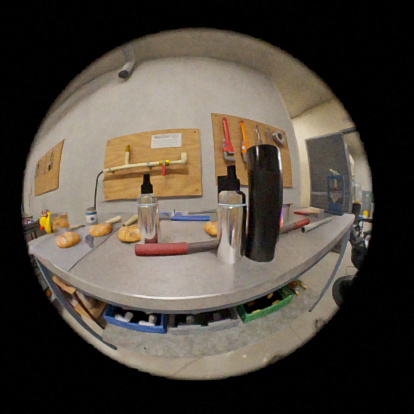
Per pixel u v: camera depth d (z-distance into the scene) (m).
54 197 0.580
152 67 0.561
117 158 0.648
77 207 0.650
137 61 0.498
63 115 0.437
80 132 0.567
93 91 0.490
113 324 0.304
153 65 0.556
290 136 0.807
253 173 0.167
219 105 0.706
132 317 0.424
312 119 1.055
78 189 0.637
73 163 0.599
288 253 0.175
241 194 0.171
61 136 0.504
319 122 0.922
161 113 0.668
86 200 0.660
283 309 0.410
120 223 0.447
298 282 0.595
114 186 0.667
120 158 0.652
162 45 0.337
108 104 0.578
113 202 0.697
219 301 0.117
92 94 0.499
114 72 0.482
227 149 0.675
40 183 0.477
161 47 0.369
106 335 0.198
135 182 0.685
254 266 0.163
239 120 0.720
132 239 0.262
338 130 0.569
